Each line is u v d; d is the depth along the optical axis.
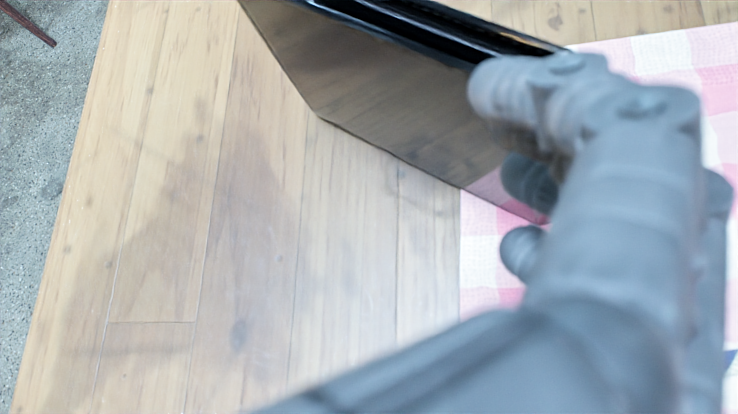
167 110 0.268
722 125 0.206
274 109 0.255
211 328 0.223
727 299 0.057
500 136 0.102
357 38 0.149
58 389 0.229
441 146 0.187
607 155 0.051
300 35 0.170
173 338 0.226
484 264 0.207
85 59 1.561
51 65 1.582
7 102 1.569
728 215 0.068
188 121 0.263
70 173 0.268
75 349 0.234
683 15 0.227
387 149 0.227
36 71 1.587
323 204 0.232
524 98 0.075
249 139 0.252
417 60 0.140
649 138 0.051
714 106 0.209
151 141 0.264
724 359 0.052
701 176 0.051
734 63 0.214
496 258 0.207
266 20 0.175
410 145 0.204
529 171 0.111
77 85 1.532
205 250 0.237
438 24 0.145
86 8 1.635
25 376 0.234
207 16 0.285
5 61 1.631
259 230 0.234
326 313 0.215
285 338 0.215
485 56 0.143
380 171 0.232
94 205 0.258
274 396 0.208
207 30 0.281
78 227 0.255
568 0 0.241
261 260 0.229
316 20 0.154
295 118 0.250
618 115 0.057
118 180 0.260
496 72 0.080
